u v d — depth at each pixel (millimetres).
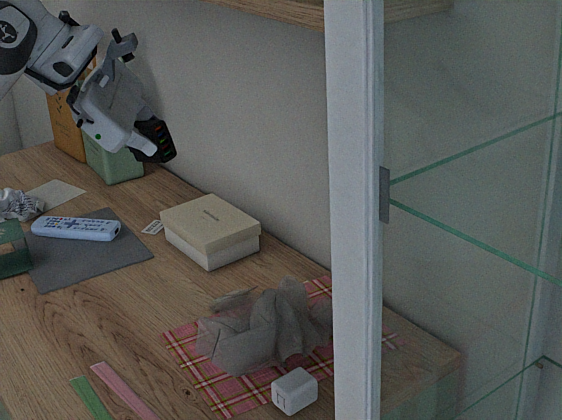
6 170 1862
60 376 1139
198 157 1684
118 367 1155
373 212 627
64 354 1188
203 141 1640
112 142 932
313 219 1386
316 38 1210
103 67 975
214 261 1389
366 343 692
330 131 629
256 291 1326
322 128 1275
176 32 1584
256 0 958
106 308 1300
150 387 1110
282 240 1501
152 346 1199
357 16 556
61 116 1878
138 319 1267
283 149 1393
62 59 901
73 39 919
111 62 971
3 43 845
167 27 1610
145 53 1738
